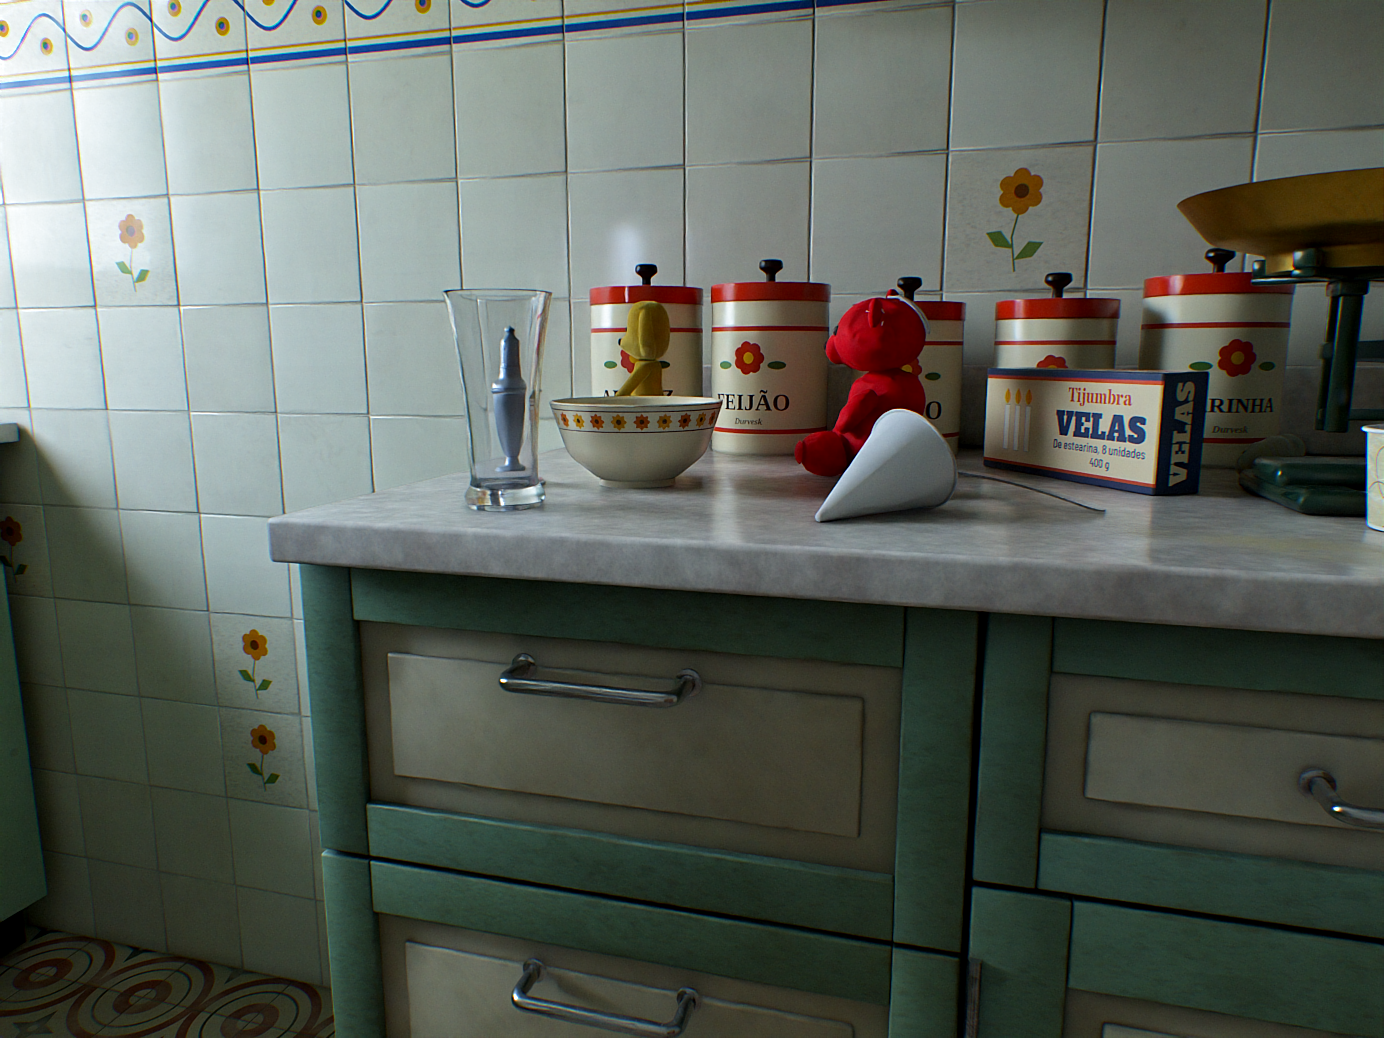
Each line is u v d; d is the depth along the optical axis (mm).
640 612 583
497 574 577
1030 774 533
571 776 621
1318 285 964
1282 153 953
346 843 677
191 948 1562
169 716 1488
